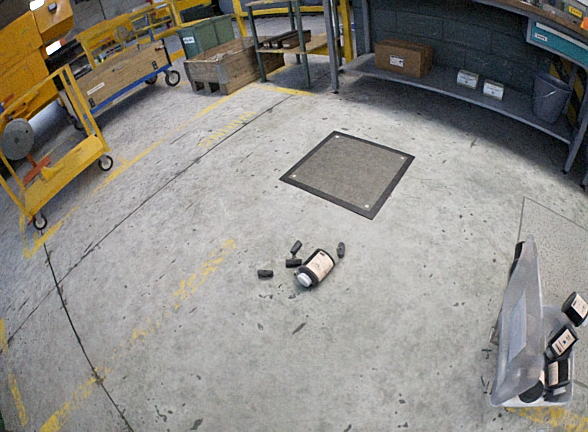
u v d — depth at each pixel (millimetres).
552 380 498
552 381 496
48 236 1475
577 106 1168
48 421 651
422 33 1776
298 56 2602
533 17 753
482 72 1650
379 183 1295
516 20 1162
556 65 1134
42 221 1521
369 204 1217
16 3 1625
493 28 1343
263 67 2333
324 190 1319
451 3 1432
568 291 716
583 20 574
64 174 1596
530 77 1368
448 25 1581
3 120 2110
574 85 1098
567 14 643
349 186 1312
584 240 826
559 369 492
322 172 1408
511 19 1187
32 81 2256
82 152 1768
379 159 1415
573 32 615
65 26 2331
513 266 839
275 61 2573
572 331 514
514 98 1424
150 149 1926
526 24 868
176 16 3279
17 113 2261
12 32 1668
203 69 2285
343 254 1052
